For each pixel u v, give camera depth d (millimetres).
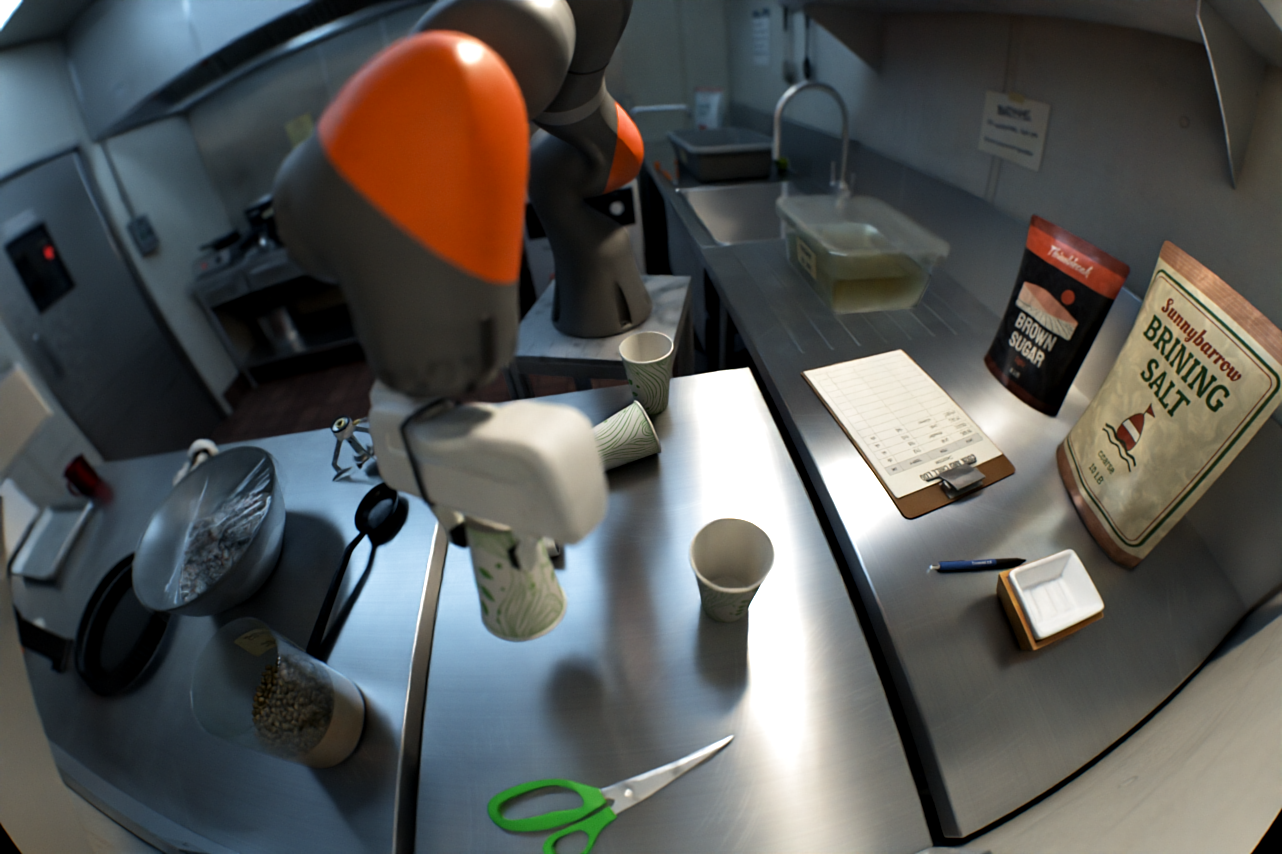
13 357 836
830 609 434
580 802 312
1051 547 423
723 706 373
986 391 652
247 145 2105
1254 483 257
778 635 422
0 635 73
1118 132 416
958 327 801
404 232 194
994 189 761
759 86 1948
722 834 279
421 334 218
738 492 571
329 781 308
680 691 390
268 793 283
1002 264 781
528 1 260
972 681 337
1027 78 564
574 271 904
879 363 730
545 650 434
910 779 283
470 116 185
